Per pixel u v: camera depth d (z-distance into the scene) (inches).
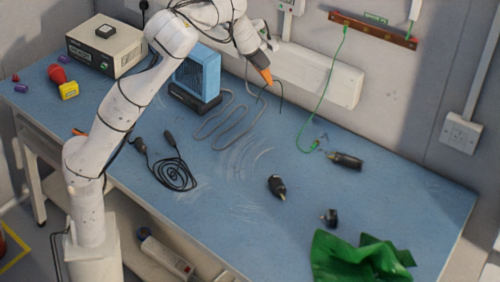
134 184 63.07
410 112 62.70
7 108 91.84
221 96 74.33
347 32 64.41
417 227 56.75
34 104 76.12
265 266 53.54
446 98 58.96
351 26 62.49
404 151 65.31
